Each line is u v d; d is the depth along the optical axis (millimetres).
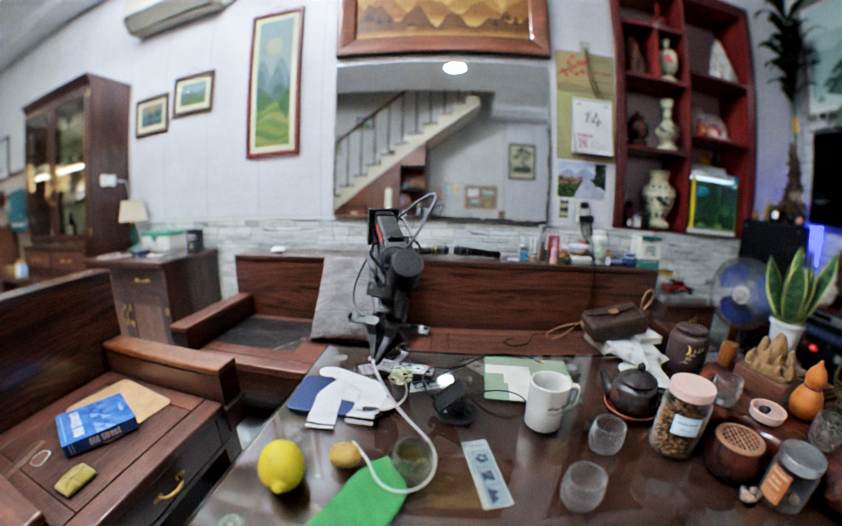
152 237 1670
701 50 1507
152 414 772
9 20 1377
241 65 1629
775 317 902
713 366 633
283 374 1139
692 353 712
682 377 490
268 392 1177
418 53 1523
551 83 1488
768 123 1318
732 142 1392
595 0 1341
